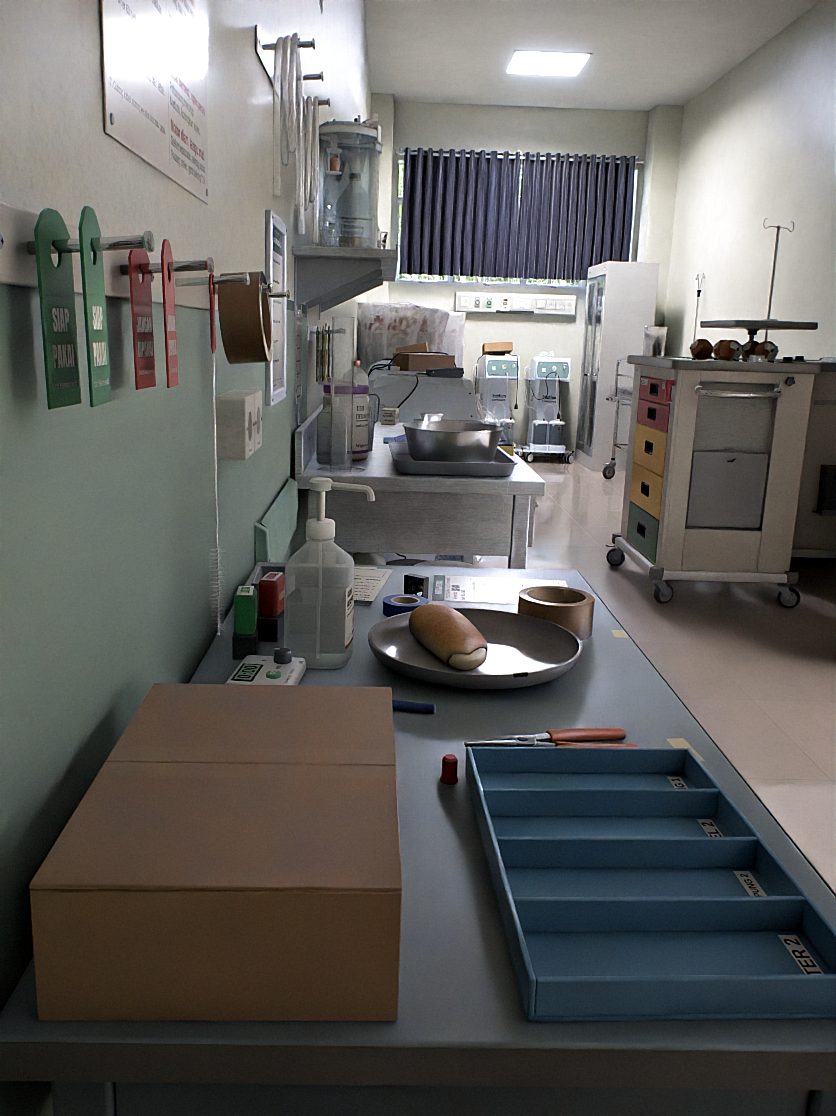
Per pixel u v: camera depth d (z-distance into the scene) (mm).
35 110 588
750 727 3008
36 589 611
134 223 822
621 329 8465
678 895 661
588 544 5612
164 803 599
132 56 791
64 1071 519
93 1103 548
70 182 656
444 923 627
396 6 6349
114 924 516
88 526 715
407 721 952
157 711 741
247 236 1469
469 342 9459
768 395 4072
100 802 597
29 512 596
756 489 4260
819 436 4756
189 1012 530
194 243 1074
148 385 784
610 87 8204
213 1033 523
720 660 3634
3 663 561
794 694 3305
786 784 2625
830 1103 559
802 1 6007
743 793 823
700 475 4240
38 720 621
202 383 1142
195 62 1040
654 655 3667
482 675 996
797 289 6208
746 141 7176
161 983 525
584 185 8977
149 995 526
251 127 1480
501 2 6206
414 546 2292
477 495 2267
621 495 7426
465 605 1367
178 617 1042
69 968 521
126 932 517
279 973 526
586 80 8008
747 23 6453
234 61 1308
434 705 970
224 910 516
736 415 4226
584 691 1049
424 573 1542
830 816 2454
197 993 527
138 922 516
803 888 682
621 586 4679
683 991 539
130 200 807
